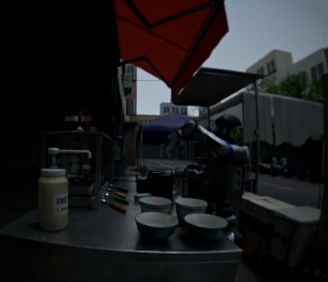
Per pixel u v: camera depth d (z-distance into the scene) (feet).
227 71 7.934
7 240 1.608
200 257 1.388
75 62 14.954
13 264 1.608
